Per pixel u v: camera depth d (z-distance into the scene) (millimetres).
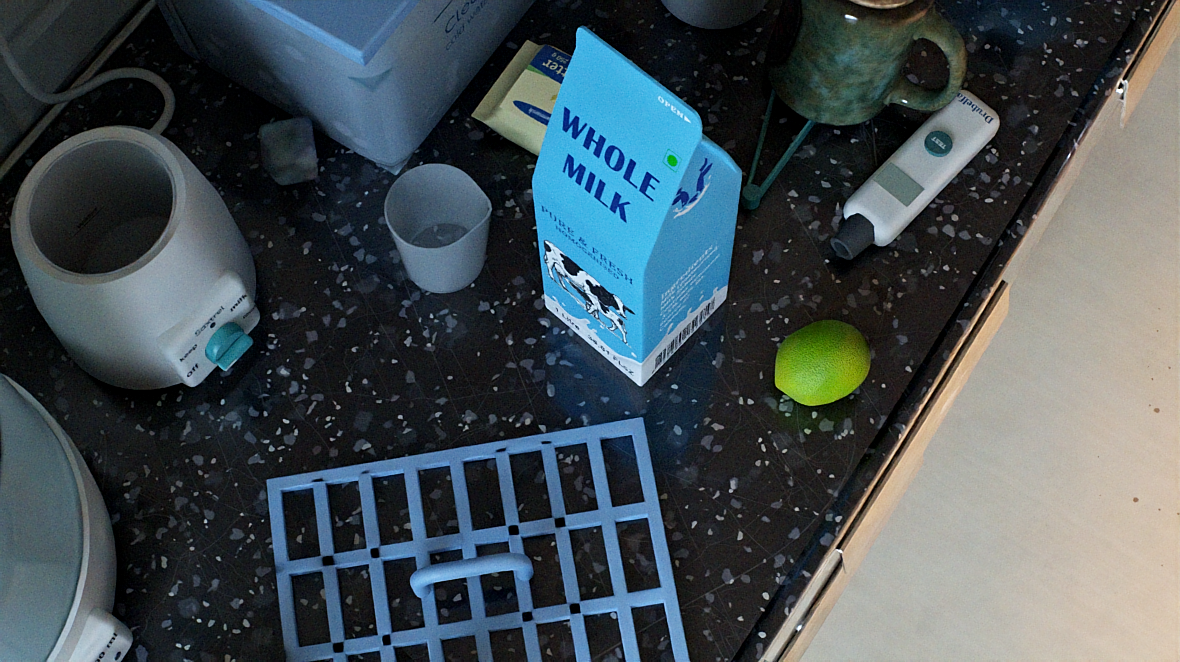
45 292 874
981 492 1891
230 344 936
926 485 1896
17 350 988
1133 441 1913
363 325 992
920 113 1046
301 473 954
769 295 996
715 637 912
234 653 911
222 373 980
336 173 1034
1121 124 1346
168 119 1047
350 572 930
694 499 945
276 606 922
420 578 889
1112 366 1952
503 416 967
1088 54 1064
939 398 1061
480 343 986
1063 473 1898
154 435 965
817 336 934
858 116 1022
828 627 1831
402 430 964
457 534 931
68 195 924
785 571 927
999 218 1015
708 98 1053
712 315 991
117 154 915
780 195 1023
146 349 915
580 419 965
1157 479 1893
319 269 1007
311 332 990
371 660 909
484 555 933
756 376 975
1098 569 1850
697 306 951
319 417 968
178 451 960
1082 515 1877
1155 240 2020
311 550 935
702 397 970
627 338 921
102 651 857
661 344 943
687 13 1062
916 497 1891
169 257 873
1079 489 1890
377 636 907
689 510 942
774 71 1024
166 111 1048
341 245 1014
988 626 1827
